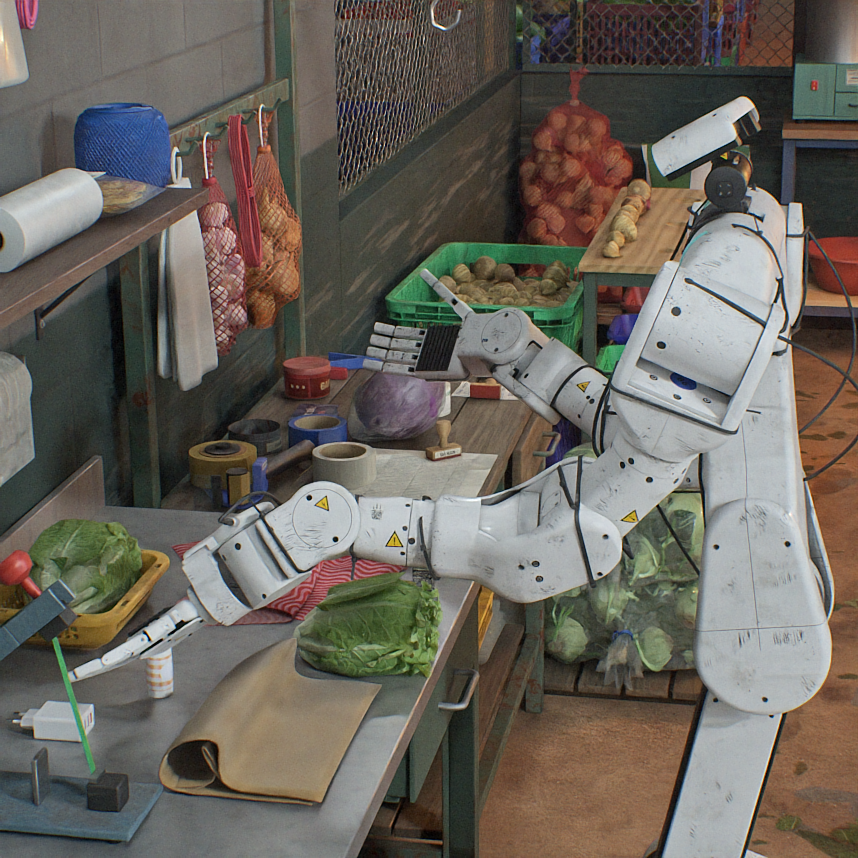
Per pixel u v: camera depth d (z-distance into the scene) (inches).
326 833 77.90
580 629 161.44
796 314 94.64
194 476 118.84
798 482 88.17
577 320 194.08
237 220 141.66
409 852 123.18
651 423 78.49
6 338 101.71
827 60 249.87
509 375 104.05
